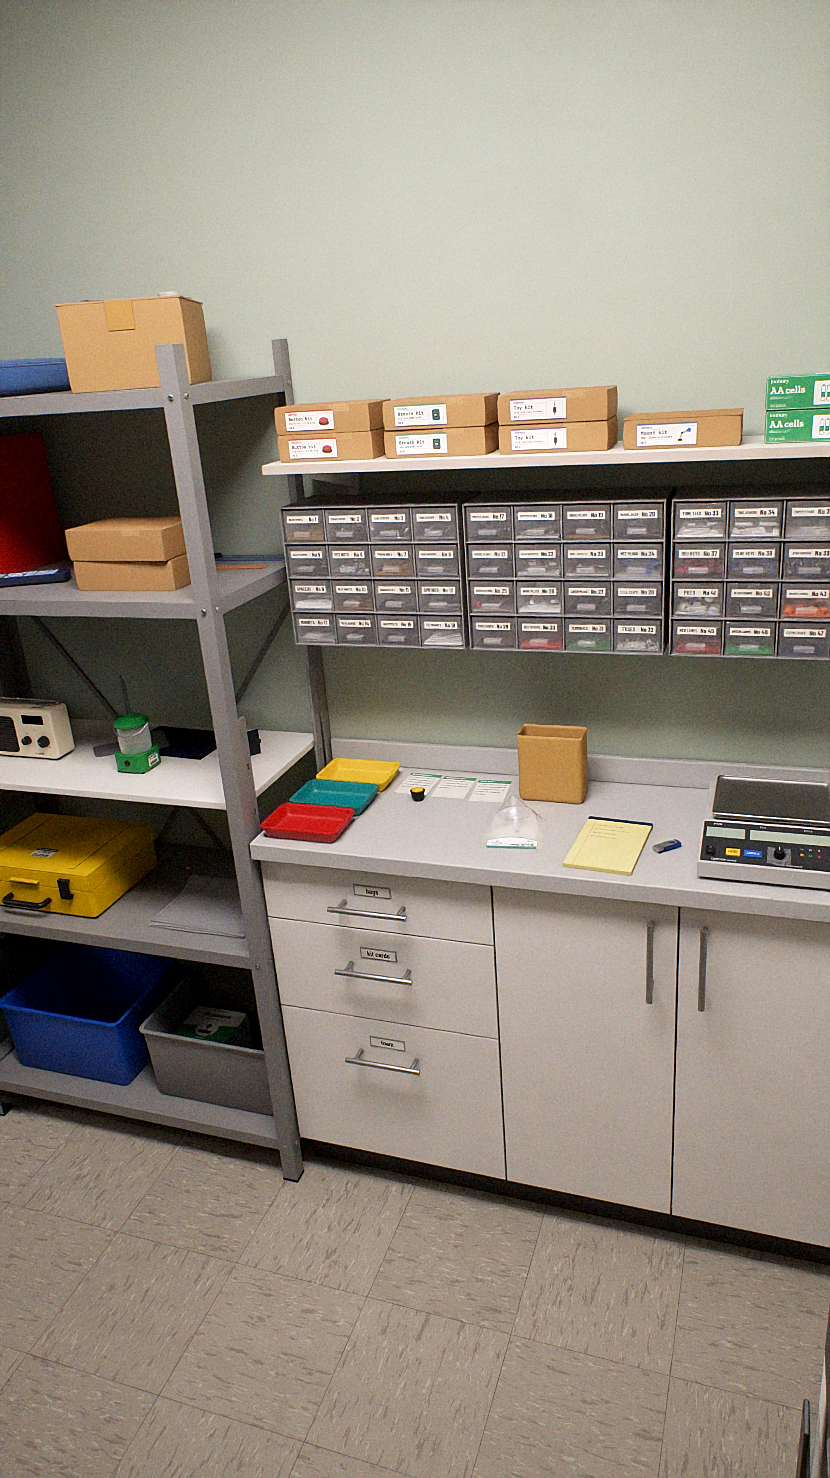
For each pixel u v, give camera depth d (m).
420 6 1.777
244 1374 1.925
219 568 2.154
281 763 2.221
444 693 2.258
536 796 2.116
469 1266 2.114
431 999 2.065
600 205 1.799
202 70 1.938
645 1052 1.939
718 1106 1.929
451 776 2.277
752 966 1.796
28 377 2.004
